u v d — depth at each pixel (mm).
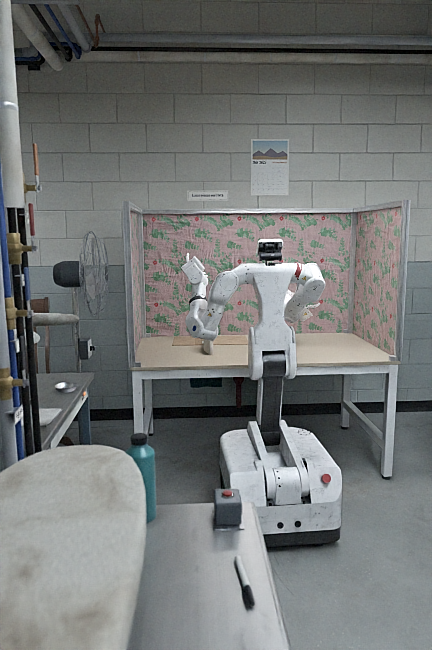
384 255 3083
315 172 3792
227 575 989
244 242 3568
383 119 3752
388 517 2612
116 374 3974
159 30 3567
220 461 2667
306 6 3591
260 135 3725
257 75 3653
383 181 3830
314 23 3614
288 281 2498
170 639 833
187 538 1111
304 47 3637
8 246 1314
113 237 3794
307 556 2302
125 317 3901
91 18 3530
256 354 2482
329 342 3390
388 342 3049
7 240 1323
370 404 4125
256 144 3731
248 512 1214
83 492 869
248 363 2608
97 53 3425
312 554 2316
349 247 3622
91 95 3616
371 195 3843
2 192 1237
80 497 852
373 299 3277
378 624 1895
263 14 3585
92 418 4020
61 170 3692
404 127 3770
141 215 3463
